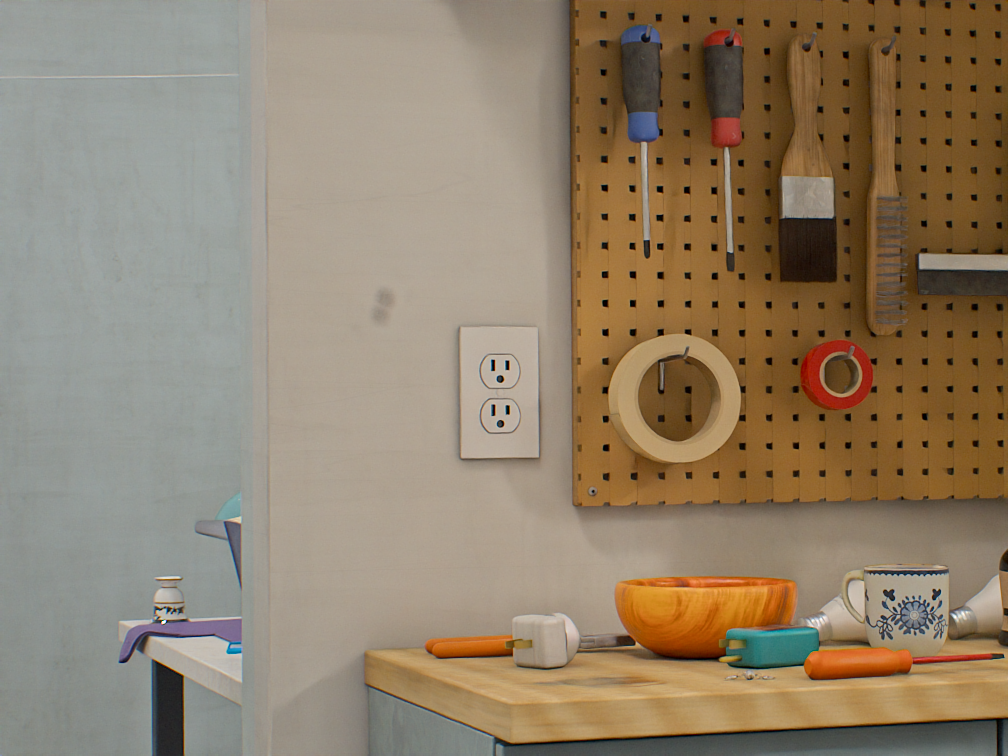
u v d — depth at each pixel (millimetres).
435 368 2295
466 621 2304
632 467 2340
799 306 2398
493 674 2049
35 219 5206
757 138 2384
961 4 2458
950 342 2453
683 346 2310
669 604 2129
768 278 2408
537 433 2323
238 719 5345
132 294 5273
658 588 2135
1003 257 2429
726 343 2373
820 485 2405
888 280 2398
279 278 2247
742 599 2130
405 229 2286
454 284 2302
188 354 5312
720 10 2372
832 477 2409
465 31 2306
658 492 2349
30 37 5204
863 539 2441
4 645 5181
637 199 2343
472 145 2308
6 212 5186
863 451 2420
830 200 2370
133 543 5271
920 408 2441
